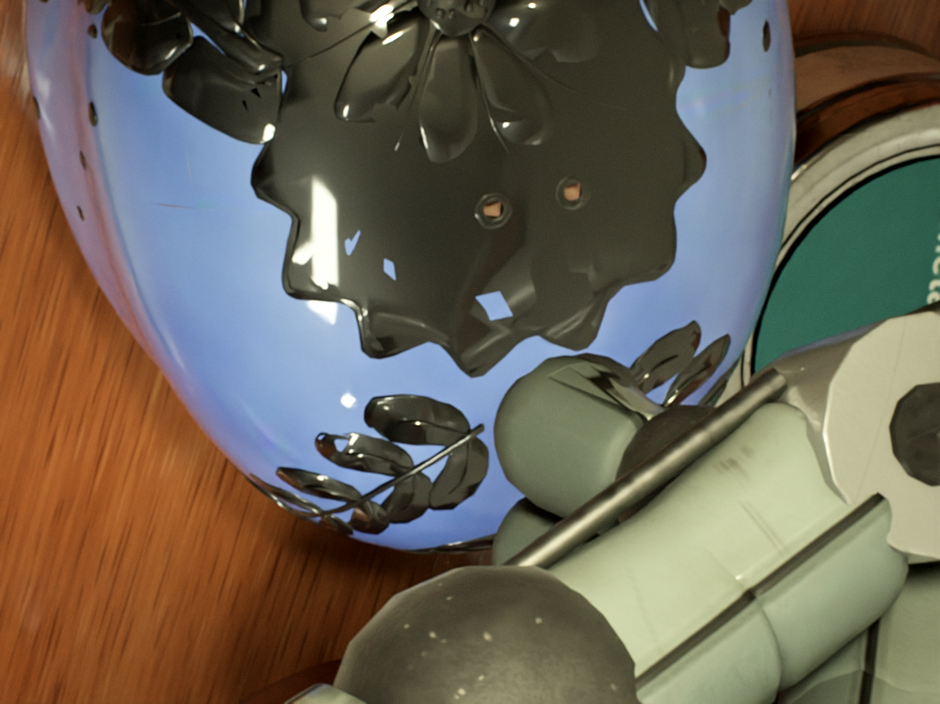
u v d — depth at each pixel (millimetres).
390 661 153
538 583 157
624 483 165
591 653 153
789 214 376
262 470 312
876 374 163
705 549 160
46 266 390
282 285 288
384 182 280
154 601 418
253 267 288
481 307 289
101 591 414
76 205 327
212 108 281
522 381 217
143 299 303
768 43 300
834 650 164
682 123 290
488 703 150
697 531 161
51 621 413
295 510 322
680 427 205
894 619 176
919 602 179
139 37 284
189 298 295
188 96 281
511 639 152
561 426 211
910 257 385
